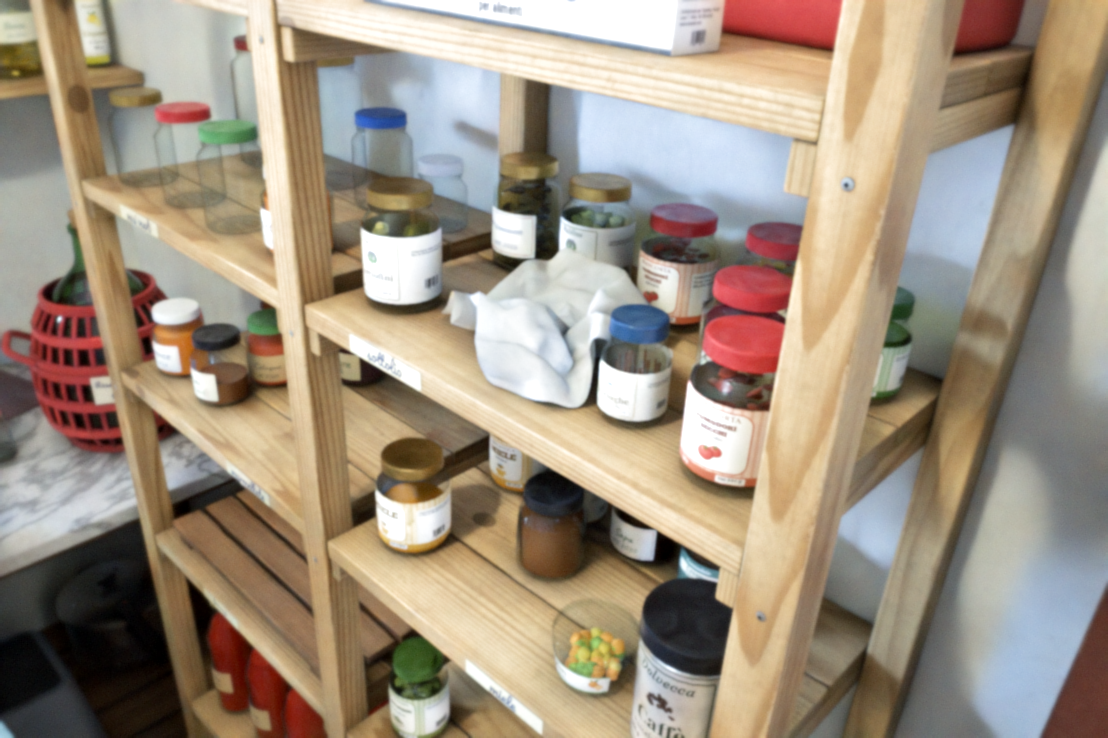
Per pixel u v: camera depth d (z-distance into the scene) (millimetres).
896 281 455
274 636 1244
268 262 927
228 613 1286
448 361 748
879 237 419
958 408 718
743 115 451
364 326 801
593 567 949
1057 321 685
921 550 783
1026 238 642
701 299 799
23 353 1885
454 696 1165
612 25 529
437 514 935
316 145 787
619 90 501
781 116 437
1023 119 619
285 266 830
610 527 1011
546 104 975
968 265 720
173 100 1625
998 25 586
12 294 1828
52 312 1470
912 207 435
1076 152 622
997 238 656
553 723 767
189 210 1063
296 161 779
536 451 658
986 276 670
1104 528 709
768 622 544
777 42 584
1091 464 701
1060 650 767
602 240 837
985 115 581
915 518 777
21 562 1353
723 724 602
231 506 1458
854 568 892
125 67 1697
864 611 900
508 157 909
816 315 454
